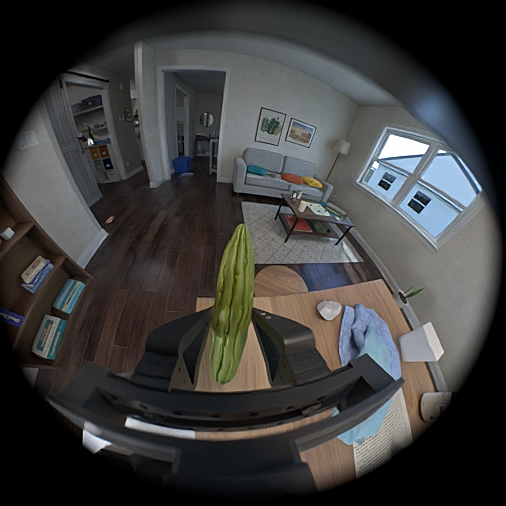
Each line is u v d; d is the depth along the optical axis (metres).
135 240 1.215
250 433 0.103
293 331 0.063
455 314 0.468
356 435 0.075
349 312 0.266
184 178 2.266
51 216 0.479
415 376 0.135
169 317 0.810
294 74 1.174
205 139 3.930
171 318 0.809
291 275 0.707
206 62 0.981
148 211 1.599
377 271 1.555
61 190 0.529
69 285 0.594
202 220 1.632
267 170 2.286
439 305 0.669
